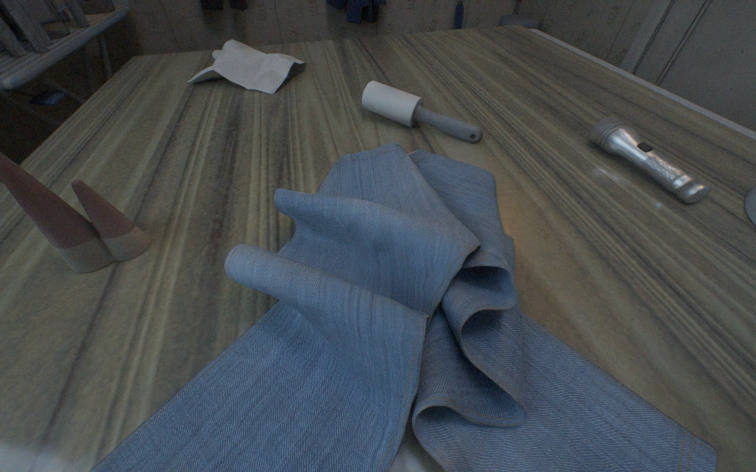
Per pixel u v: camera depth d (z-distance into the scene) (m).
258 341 0.289
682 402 0.249
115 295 0.332
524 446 0.229
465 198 0.393
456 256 0.265
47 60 0.752
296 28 1.677
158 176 0.481
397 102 0.538
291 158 0.507
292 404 0.251
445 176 0.453
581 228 0.383
